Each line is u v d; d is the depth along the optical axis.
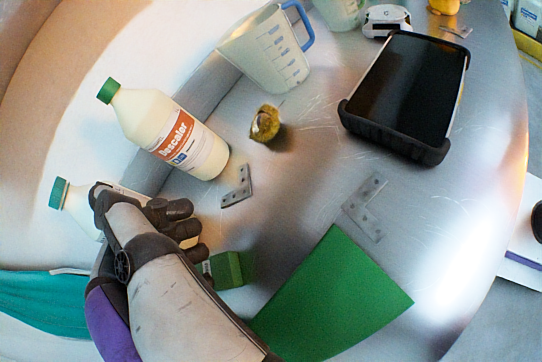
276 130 0.296
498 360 0.292
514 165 0.127
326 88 0.302
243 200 0.291
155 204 0.175
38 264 0.211
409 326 0.137
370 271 0.168
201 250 0.218
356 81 0.279
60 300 0.235
